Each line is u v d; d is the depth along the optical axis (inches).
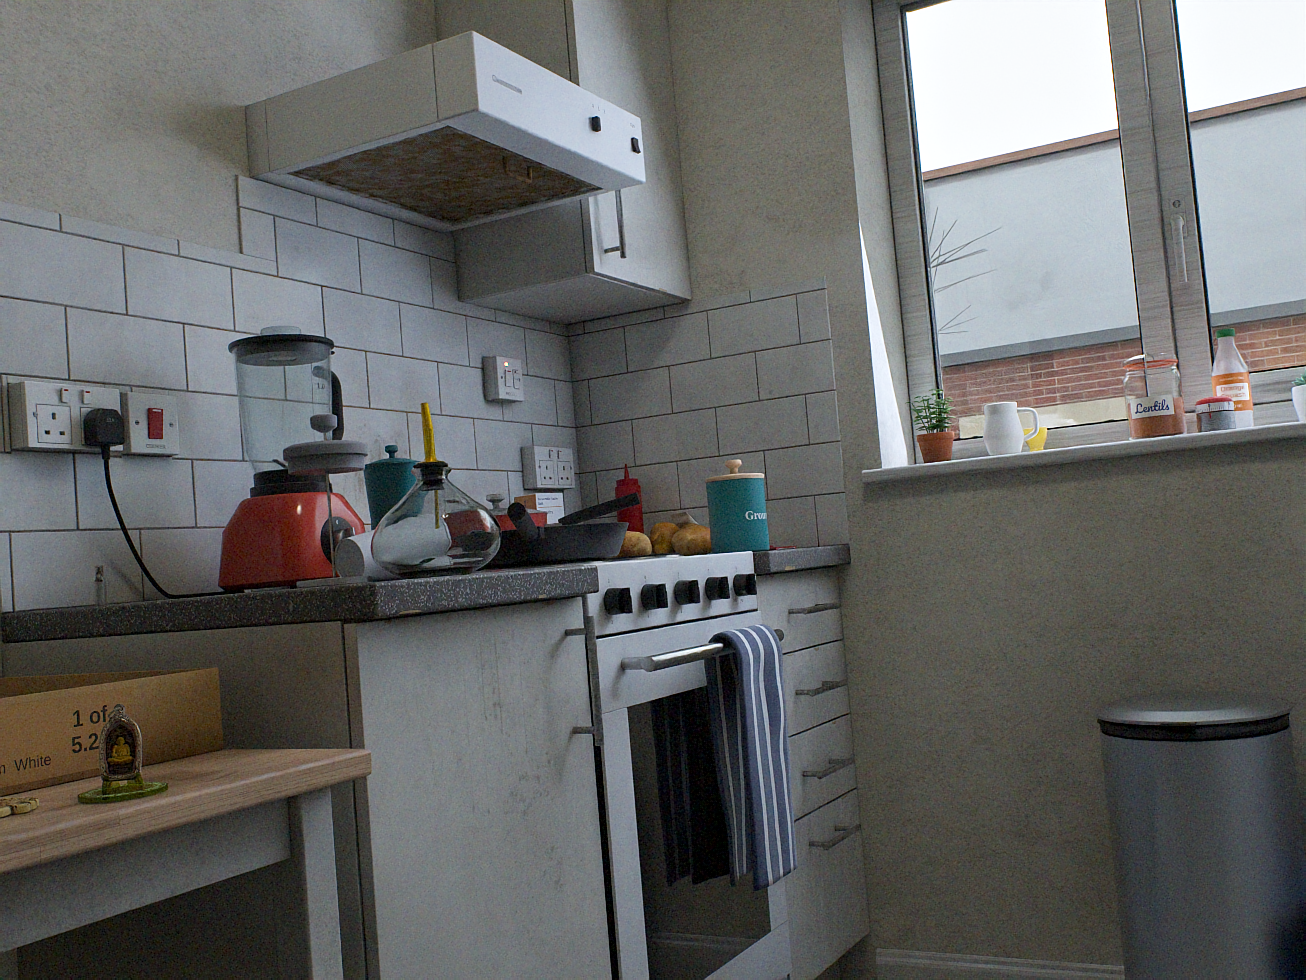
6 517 65.86
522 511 64.83
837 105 102.77
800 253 104.16
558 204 95.09
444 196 91.67
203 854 44.41
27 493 67.02
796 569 92.30
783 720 81.47
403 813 55.31
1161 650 90.71
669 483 109.47
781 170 105.04
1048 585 94.49
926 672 98.81
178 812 41.62
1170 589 90.46
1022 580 95.39
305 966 47.55
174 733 51.18
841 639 102.15
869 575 101.09
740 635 78.77
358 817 53.76
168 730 50.95
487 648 61.61
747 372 106.08
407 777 55.76
